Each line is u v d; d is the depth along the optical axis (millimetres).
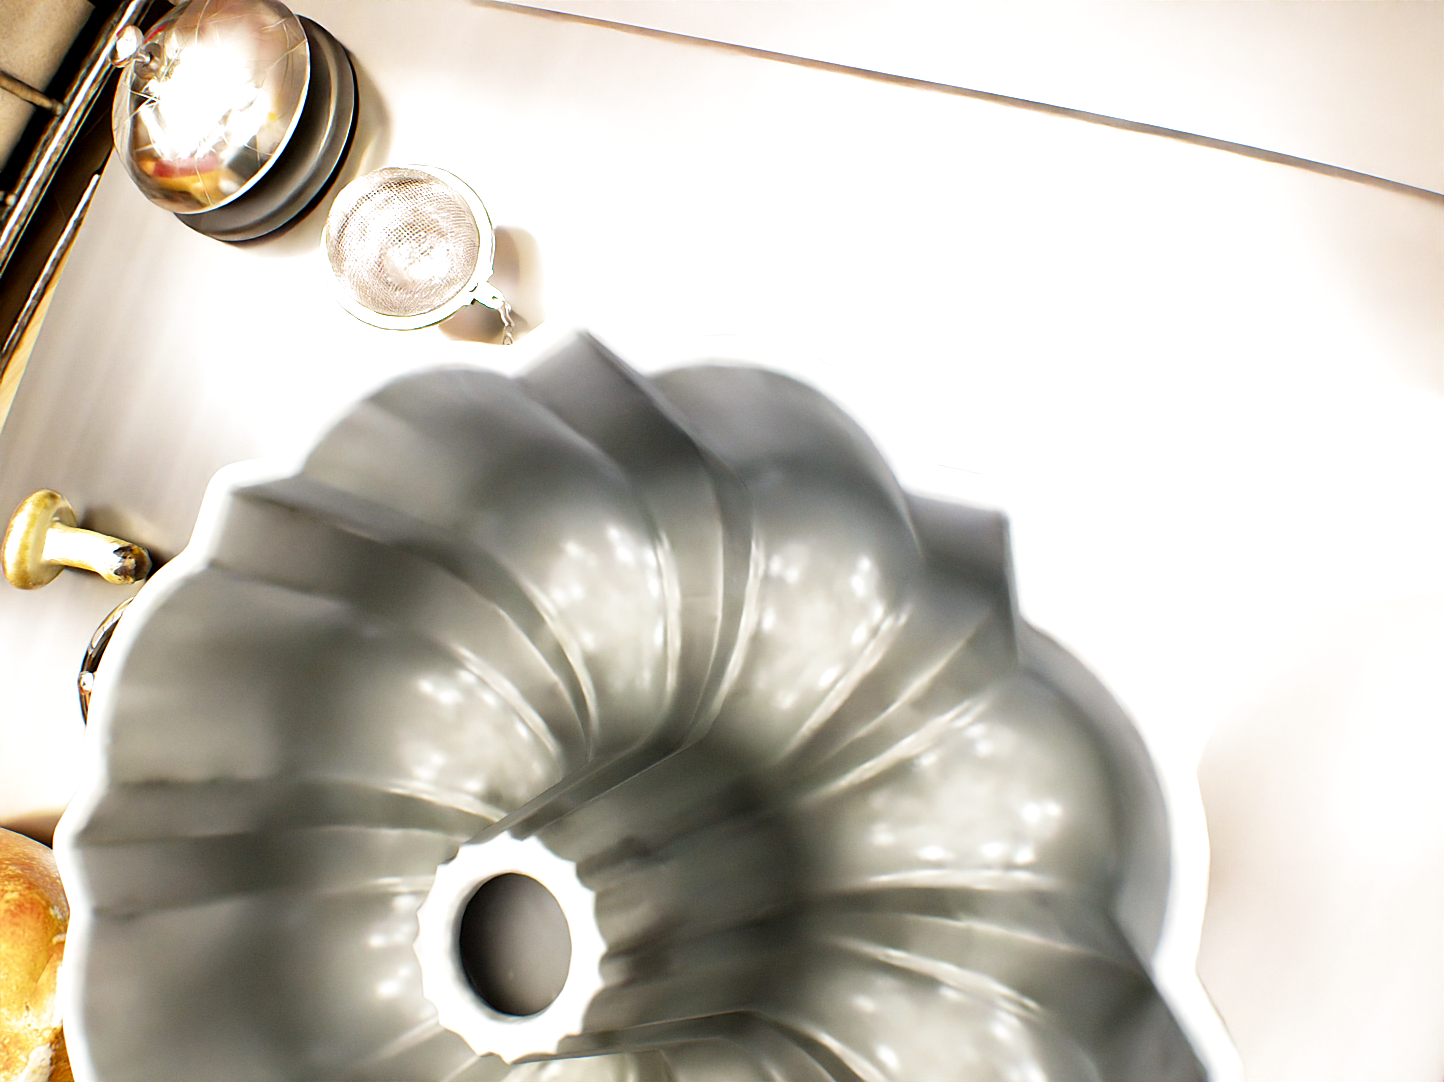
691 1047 268
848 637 287
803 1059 271
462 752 324
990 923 265
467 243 327
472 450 276
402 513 278
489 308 352
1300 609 256
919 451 294
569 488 301
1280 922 247
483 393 250
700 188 331
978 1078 258
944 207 302
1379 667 248
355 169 381
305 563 277
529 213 352
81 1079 242
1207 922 253
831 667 287
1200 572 265
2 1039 310
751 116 328
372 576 297
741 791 263
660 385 223
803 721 282
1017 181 296
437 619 315
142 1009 261
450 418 261
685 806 243
